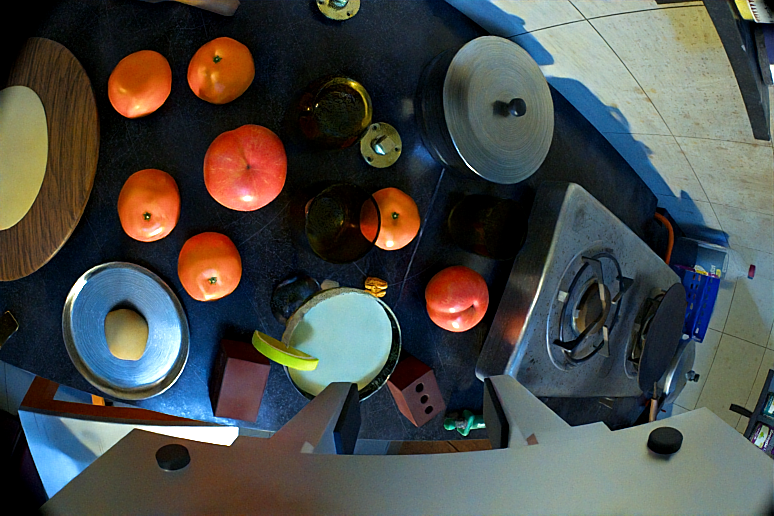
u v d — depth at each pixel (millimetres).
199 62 305
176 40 317
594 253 582
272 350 288
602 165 702
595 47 437
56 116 242
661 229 903
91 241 317
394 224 444
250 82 345
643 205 822
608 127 651
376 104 452
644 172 764
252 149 325
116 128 308
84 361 326
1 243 229
